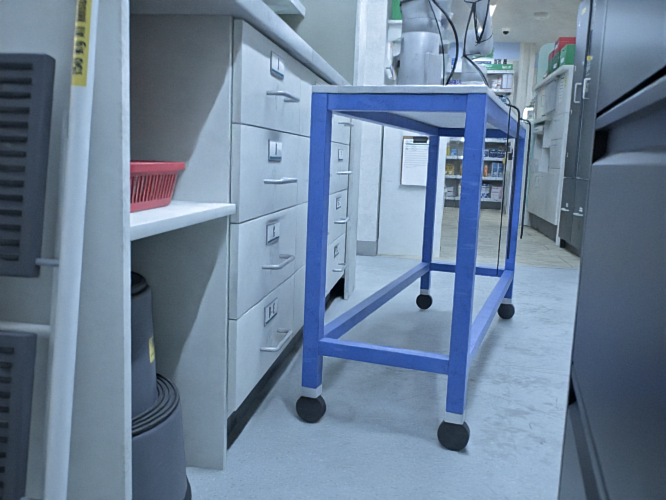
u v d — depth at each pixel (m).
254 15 1.148
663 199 0.361
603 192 0.619
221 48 1.153
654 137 0.470
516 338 2.320
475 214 1.308
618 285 0.489
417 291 3.086
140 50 1.177
